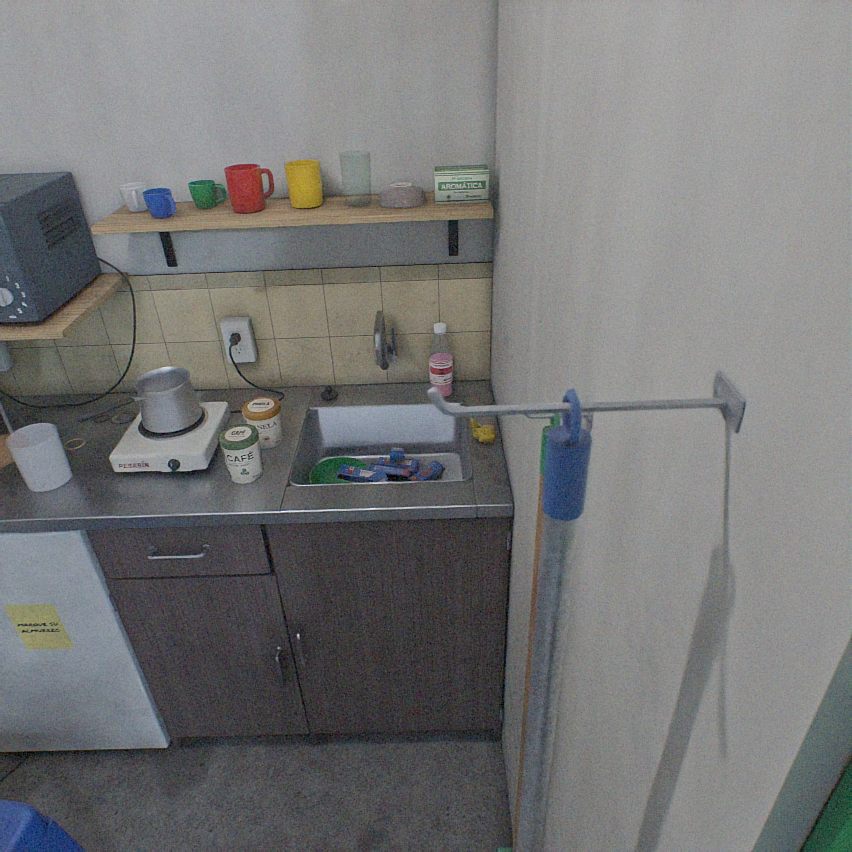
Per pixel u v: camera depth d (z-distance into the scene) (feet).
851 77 0.838
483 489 4.698
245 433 4.775
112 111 4.890
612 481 2.028
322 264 5.517
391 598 5.091
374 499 4.650
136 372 6.029
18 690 5.684
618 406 1.210
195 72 4.755
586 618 2.451
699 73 1.295
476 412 1.216
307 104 4.868
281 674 5.401
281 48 4.676
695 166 1.329
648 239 1.625
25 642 5.351
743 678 1.194
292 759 6.123
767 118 1.045
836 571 0.905
